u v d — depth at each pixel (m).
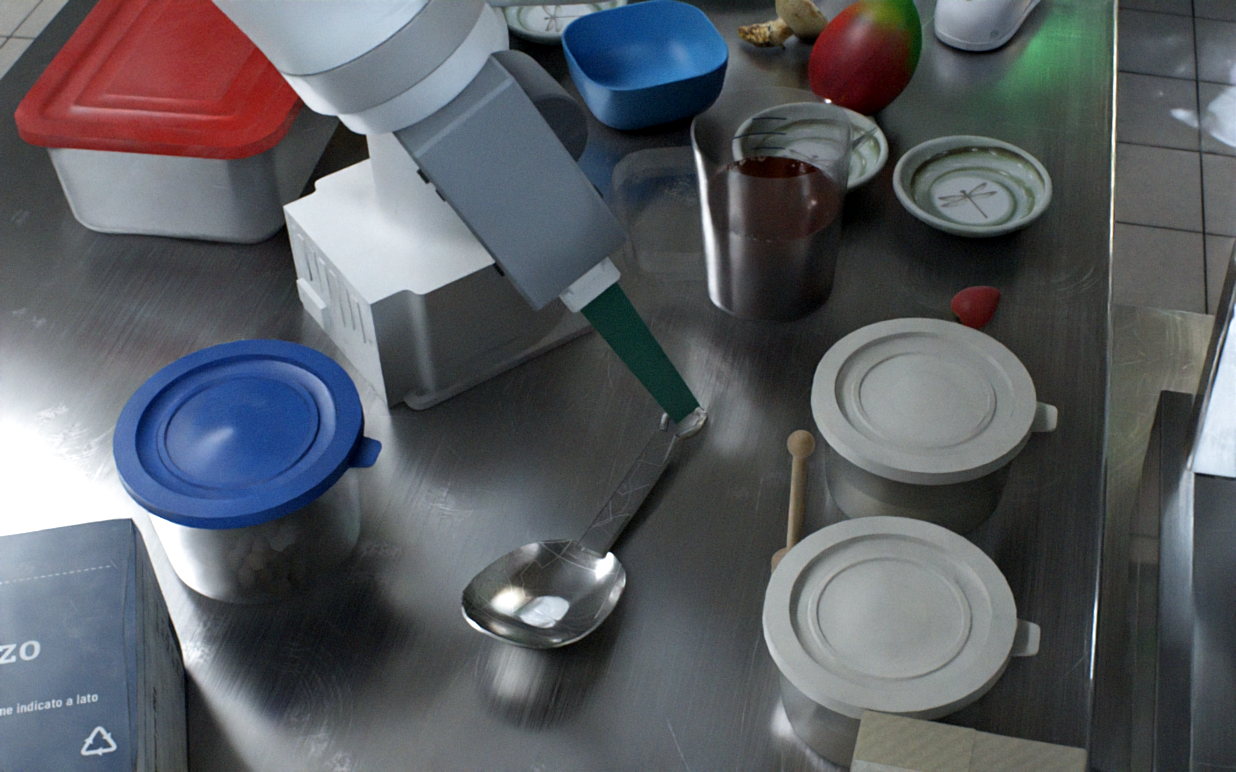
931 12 1.224
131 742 0.662
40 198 1.103
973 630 0.750
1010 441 0.826
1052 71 1.165
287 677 0.816
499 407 0.945
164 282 1.035
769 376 0.955
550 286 0.627
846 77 1.082
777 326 0.985
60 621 0.707
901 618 0.755
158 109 1.014
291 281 1.030
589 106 1.115
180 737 0.761
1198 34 2.798
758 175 0.987
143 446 0.830
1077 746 0.770
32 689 0.681
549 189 0.605
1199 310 2.298
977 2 1.167
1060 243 1.030
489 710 0.799
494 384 0.959
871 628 0.751
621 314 0.665
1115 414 1.429
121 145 0.990
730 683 0.805
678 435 0.908
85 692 0.679
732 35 1.208
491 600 0.826
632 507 0.877
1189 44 2.776
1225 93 2.671
